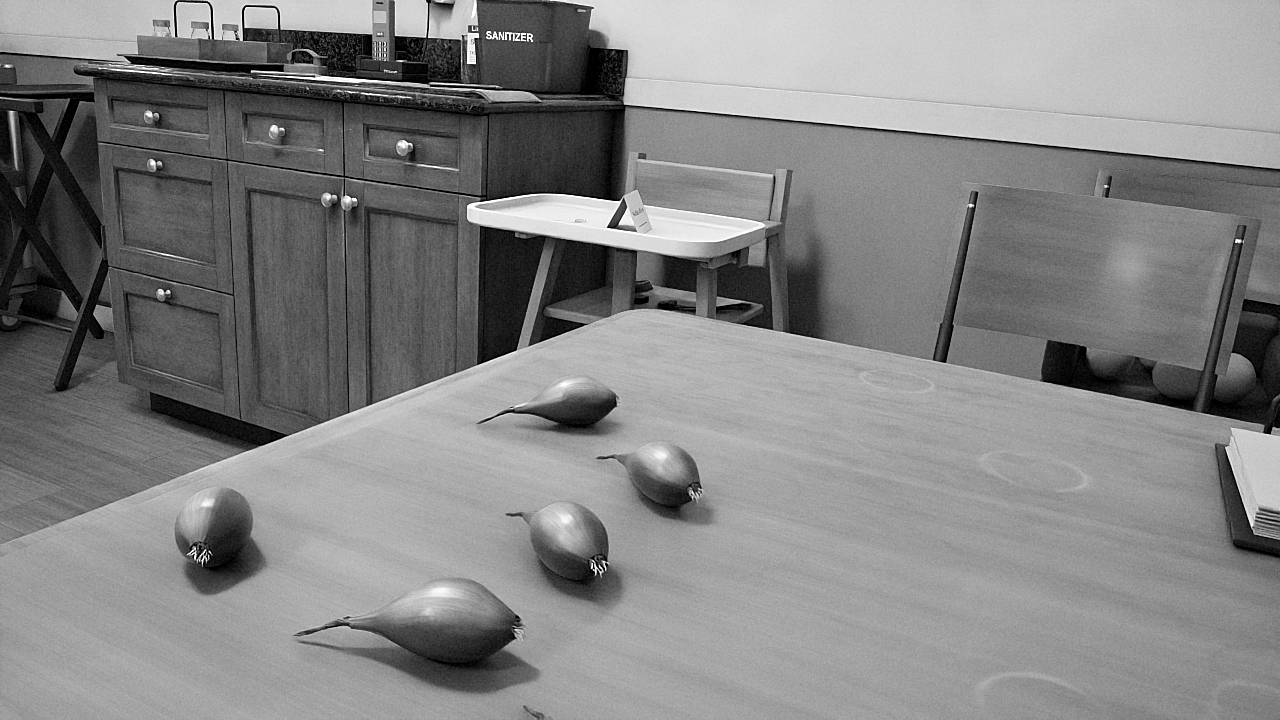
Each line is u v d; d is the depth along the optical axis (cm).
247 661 40.1
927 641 45.0
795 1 204.2
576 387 66.8
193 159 226.7
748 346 90.6
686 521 55.2
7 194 290.7
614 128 230.3
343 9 259.5
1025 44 185.8
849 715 39.4
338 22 261.3
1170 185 177.4
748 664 42.4
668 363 83.8
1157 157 179.8
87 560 46.7
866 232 208.3
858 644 44.4
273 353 229.7
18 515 207.7
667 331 93.7
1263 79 169.3
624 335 91.4
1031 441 71.3
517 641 42.9
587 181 224.5
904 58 196.7
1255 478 60.4
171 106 227.3
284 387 230.6
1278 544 55.8
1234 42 170.1
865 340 213.7
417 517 53.5
